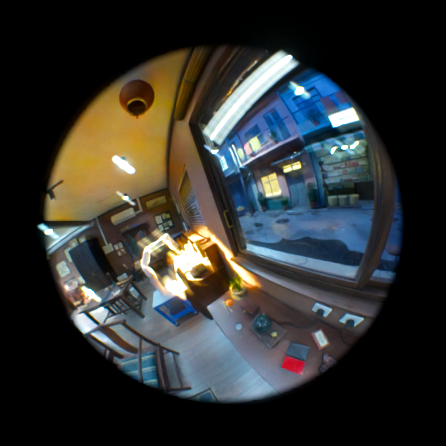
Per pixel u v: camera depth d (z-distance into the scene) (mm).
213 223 828
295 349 153
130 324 763
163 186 2712
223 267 1036
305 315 290
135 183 1617
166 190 3017
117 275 1936
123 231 2085
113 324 231
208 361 408
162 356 304
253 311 440
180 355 458
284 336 243
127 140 583
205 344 618
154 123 596
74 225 780
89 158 354
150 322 903
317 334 153
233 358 422
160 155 1239
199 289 883
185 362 378
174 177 1507
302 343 164
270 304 469
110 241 1909
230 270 983
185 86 215
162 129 742
